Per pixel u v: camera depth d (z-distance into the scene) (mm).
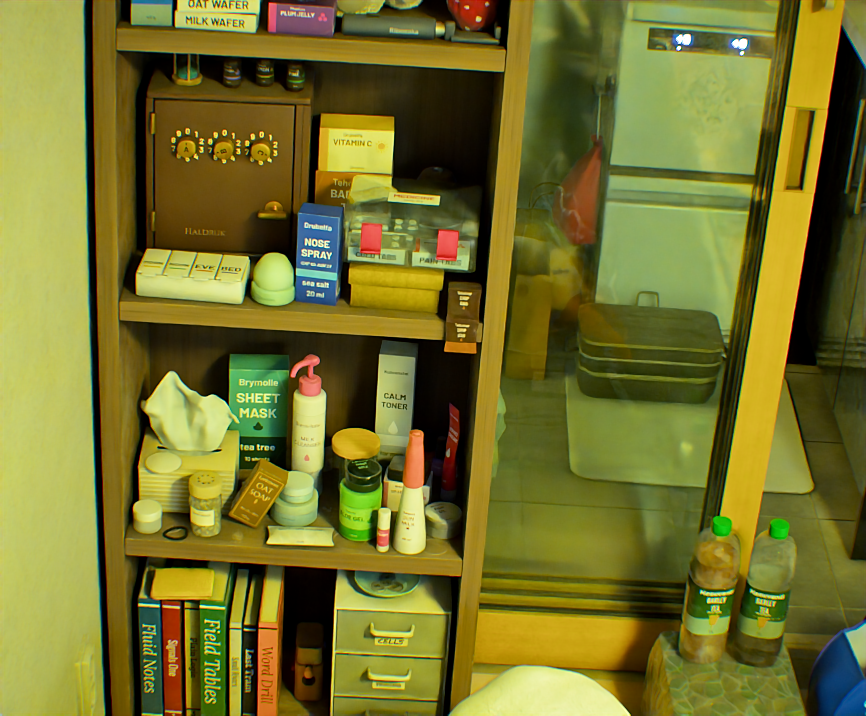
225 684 2919
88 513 2677
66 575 2513
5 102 1943
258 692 2921
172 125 2579
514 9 2343
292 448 2842
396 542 2759
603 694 2443
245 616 2906
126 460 2726
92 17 2438
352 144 2646
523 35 2360
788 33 2724
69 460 2491
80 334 2522
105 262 2526
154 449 2818
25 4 2004
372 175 2665
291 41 2370
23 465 2172
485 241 2648
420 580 2913
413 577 2898
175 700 2949
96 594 2791
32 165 2114
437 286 2556
